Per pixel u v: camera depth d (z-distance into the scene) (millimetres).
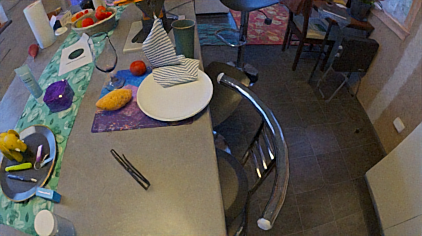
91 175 473
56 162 491
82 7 1010
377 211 1125
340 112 1718
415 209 728
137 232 396
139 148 518
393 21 1091
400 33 1071
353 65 1499
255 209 1272
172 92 610
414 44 962
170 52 611
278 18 2753
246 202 784
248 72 1975
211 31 2496
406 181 841
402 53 1115
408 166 835
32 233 366
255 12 2851
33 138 532
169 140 531
